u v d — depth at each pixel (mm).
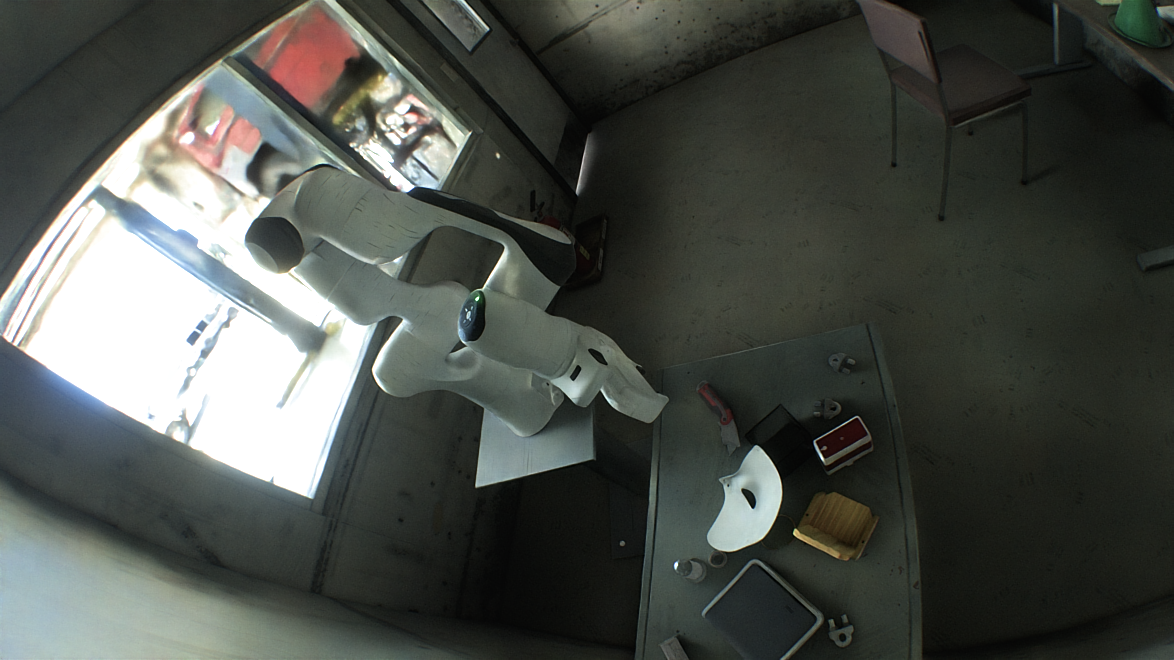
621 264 2340
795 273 1670
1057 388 860
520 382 959
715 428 798
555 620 1522
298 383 4861
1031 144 1162
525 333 542
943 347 1170
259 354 7642
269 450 4471
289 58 2982
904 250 1404
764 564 586
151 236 3372
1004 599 734
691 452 803
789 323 1584
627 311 2136
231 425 6595
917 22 807
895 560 504
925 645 814
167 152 6564
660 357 1879
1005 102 908
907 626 446
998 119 1307
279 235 557
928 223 1379
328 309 5463
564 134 3080
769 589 562
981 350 1078
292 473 3701
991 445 948
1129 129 811
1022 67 1281
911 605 457
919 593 459
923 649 812
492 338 530
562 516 1759
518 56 2788
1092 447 721
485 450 1080
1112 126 879
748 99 2444
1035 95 1197
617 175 2837
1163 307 635
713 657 586
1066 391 836
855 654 469
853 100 1909
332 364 4348
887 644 450
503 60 2610
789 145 2037
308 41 2887
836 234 1630
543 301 619
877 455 596
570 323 595
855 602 509
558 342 570
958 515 930
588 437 914
